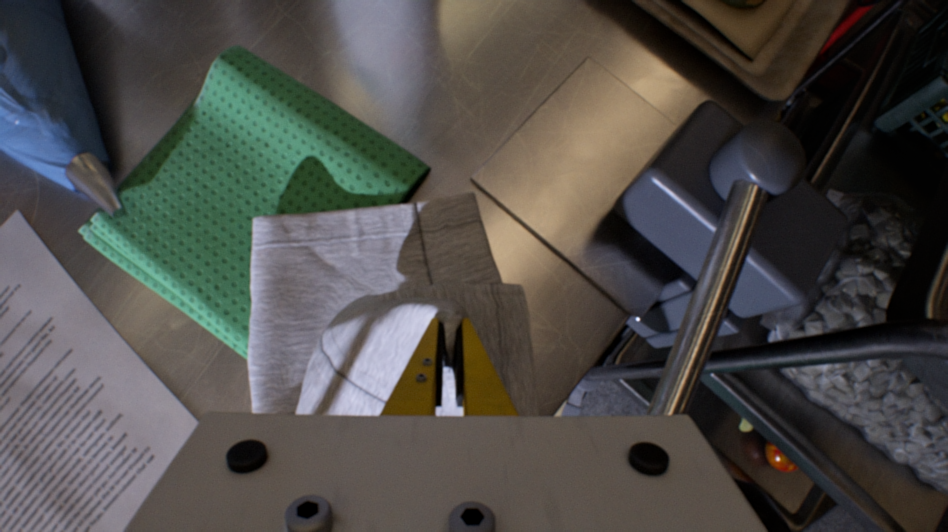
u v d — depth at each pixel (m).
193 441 0.075
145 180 0.275
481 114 0.304
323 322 0.260
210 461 0.071
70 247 0.267
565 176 0.293
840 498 0.579
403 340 0.183
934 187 0.700
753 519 0.062
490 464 0.073
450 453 0.075
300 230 0.263
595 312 0.278
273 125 0.281
